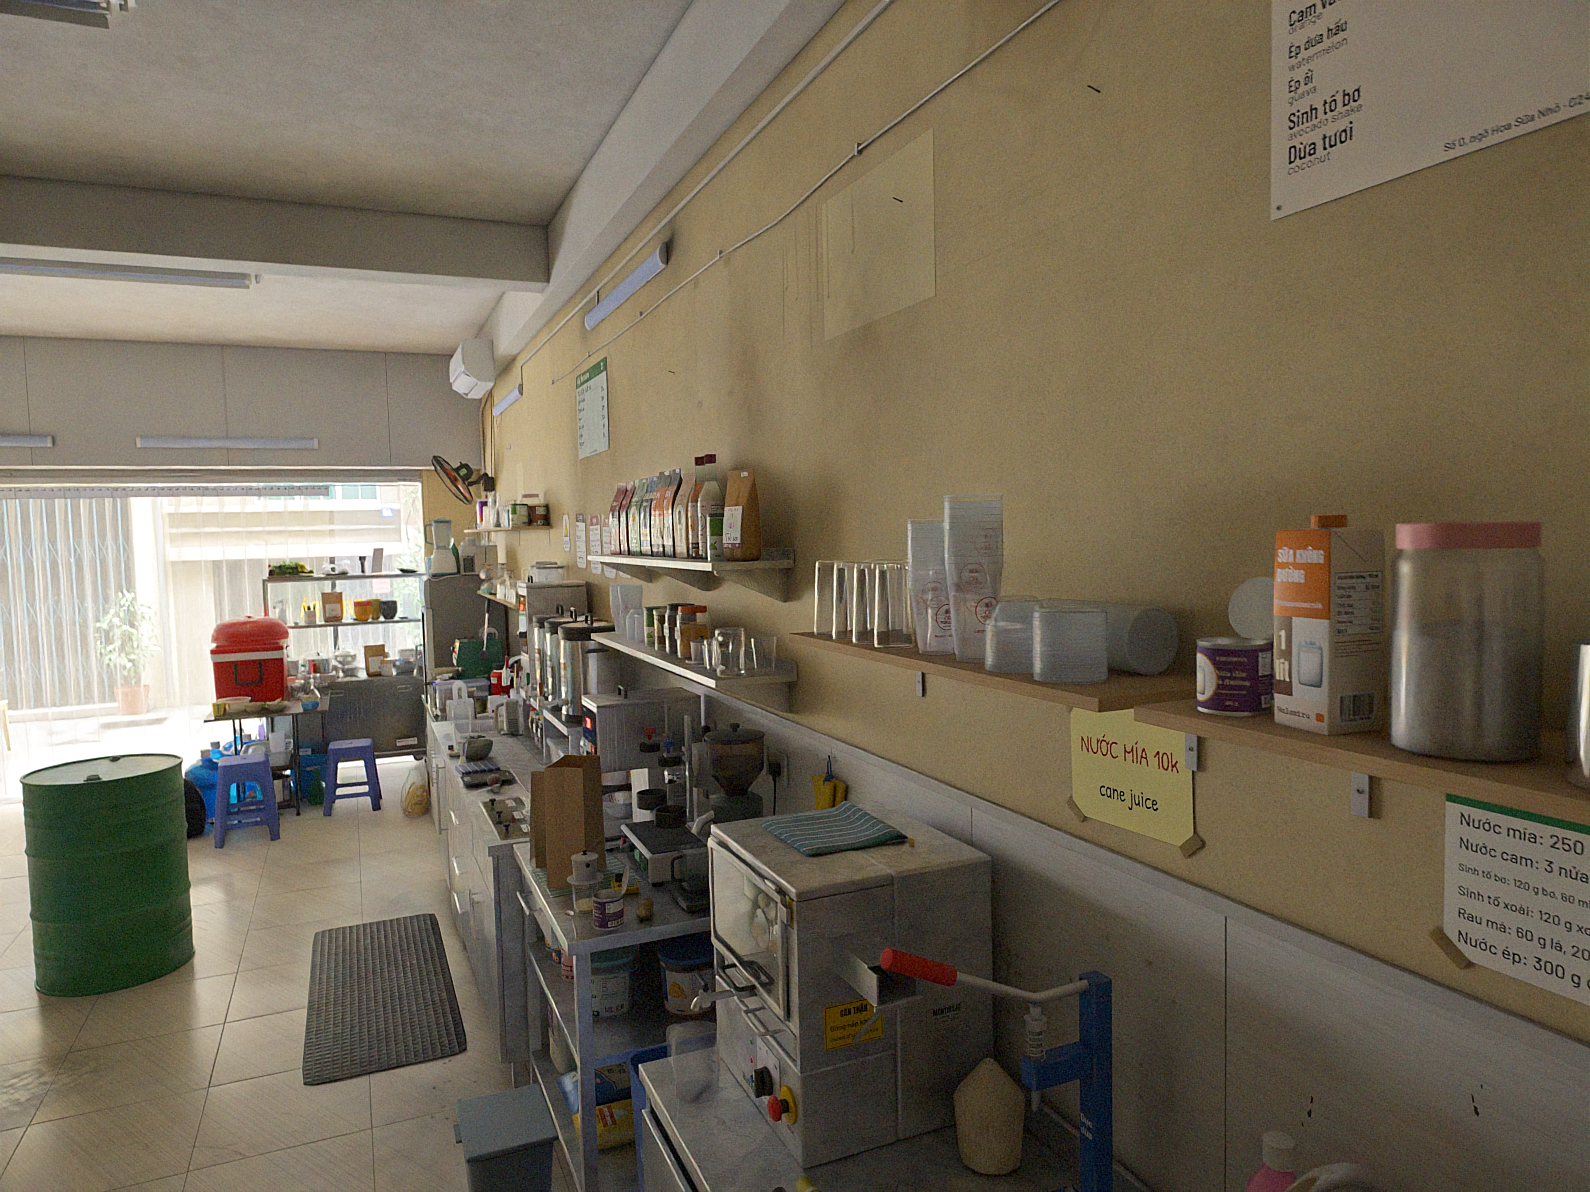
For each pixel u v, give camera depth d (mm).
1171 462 1443
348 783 7183
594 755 2993
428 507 8514
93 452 7319
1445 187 1071
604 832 3010
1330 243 1197
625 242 4054
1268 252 1277
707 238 3171
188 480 7831
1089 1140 1499
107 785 4193
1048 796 1736
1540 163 986
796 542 2656
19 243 4071
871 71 2176
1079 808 1660
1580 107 948
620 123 3593
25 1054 3726
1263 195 1280
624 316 4122
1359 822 1198
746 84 2669
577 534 5140
